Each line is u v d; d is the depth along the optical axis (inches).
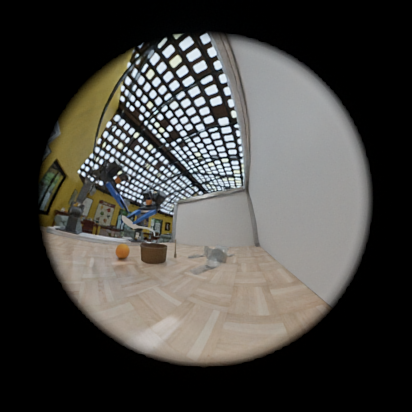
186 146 97.72
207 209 37.12
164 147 109.86
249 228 26.27
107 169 7.89
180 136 80.49
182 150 107.83
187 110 49.08
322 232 1.98
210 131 66.21
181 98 38.29
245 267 9.12
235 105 7.50
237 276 7.12
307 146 2.32
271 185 9.64
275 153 6.37
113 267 4.77
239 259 12.91
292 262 4.55
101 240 9.78
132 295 2.60
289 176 5.21
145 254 9.80
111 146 67.75
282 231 7.54
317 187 2.40
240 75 3.19
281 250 7.35
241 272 7.91
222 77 19.36
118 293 2.08
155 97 36.15
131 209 160.14
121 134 67.30
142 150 104.52
